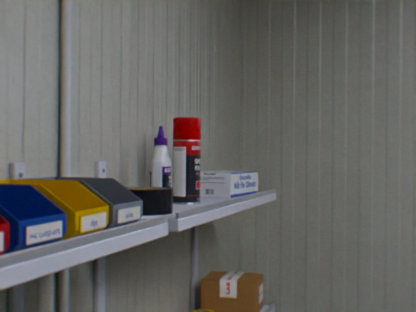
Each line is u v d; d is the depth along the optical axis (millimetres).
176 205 1446
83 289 1271
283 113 2359
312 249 2326
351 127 2288
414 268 2224
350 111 2289
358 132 2281
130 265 1481
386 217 2252
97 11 1319
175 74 1750
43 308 1135
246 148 2399
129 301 1477
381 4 2260
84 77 1269
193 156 1475
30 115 1092
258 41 2387
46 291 1143
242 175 1763
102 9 1340
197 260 1901
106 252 878
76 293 1245
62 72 1170
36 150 1110
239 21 2380
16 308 1037
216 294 1838
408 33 2233
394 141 2245
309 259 2329
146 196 1207
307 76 2334
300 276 2338
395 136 2244
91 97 1297
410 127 2230
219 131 2147
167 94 1694
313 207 2326
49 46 1147
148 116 1575
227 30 2229
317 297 2320
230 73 2269
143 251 1552
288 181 2353
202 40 1969
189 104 1860
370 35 2270
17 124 1056
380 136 2259
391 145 2248
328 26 2313
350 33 2290
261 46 2384
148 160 1577
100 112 1334
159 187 1296
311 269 2327
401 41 2240
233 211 1492
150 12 1582
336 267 2301
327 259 2310
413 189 2226
